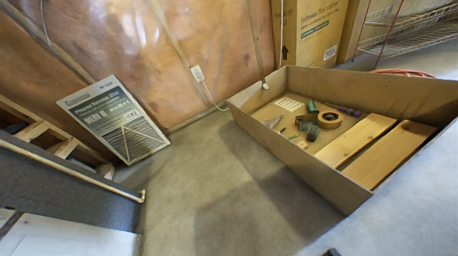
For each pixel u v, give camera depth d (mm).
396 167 480
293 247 427
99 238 463
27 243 325
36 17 629
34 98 783
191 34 880
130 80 914
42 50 695
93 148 1070
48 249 349
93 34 731
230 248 480
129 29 761
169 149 1062
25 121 825
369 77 588
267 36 1056
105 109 890
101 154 1075
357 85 644
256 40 1045
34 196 407
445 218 366
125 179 978
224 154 820
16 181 390
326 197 471
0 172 372
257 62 1180
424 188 422
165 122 1178
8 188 371
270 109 978
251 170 677
